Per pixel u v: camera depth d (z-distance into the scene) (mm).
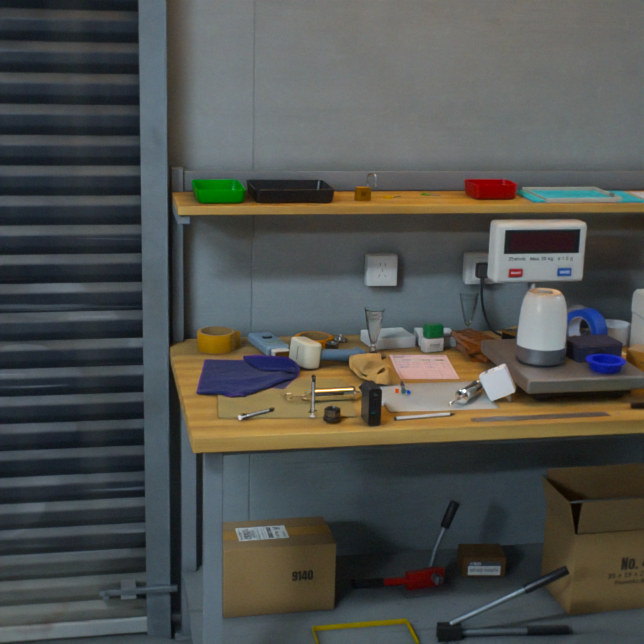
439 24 3115
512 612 3123
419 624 3049
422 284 3299
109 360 3132
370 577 3290
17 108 2922
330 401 2711
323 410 2650
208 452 2489
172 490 3318
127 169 3014
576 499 3252
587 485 3256
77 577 3288
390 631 3011
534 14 3158
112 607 3321
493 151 3237
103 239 3041
